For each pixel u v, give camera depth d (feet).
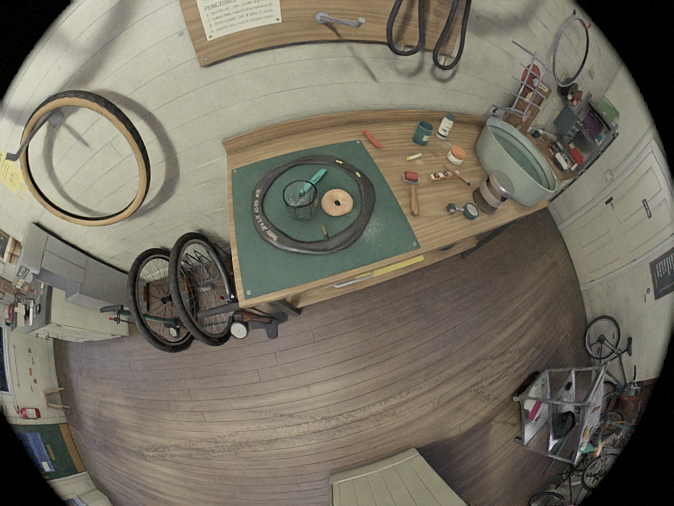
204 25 0.759
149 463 2.364
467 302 4.304
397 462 2.707
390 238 1.748
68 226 1.637
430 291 4.445
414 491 1.671
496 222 1.840
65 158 0.888
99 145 1.176
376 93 2.049
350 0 0.845
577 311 3.754
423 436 3.153
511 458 2.232
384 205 1.875
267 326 4.182
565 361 3.150
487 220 1.846
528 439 2.102
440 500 1.198
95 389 3.009
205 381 3.696
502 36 0.889
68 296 1.929
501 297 4.292
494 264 4.649
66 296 1.922
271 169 2.014
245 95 1.677
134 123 1.290
